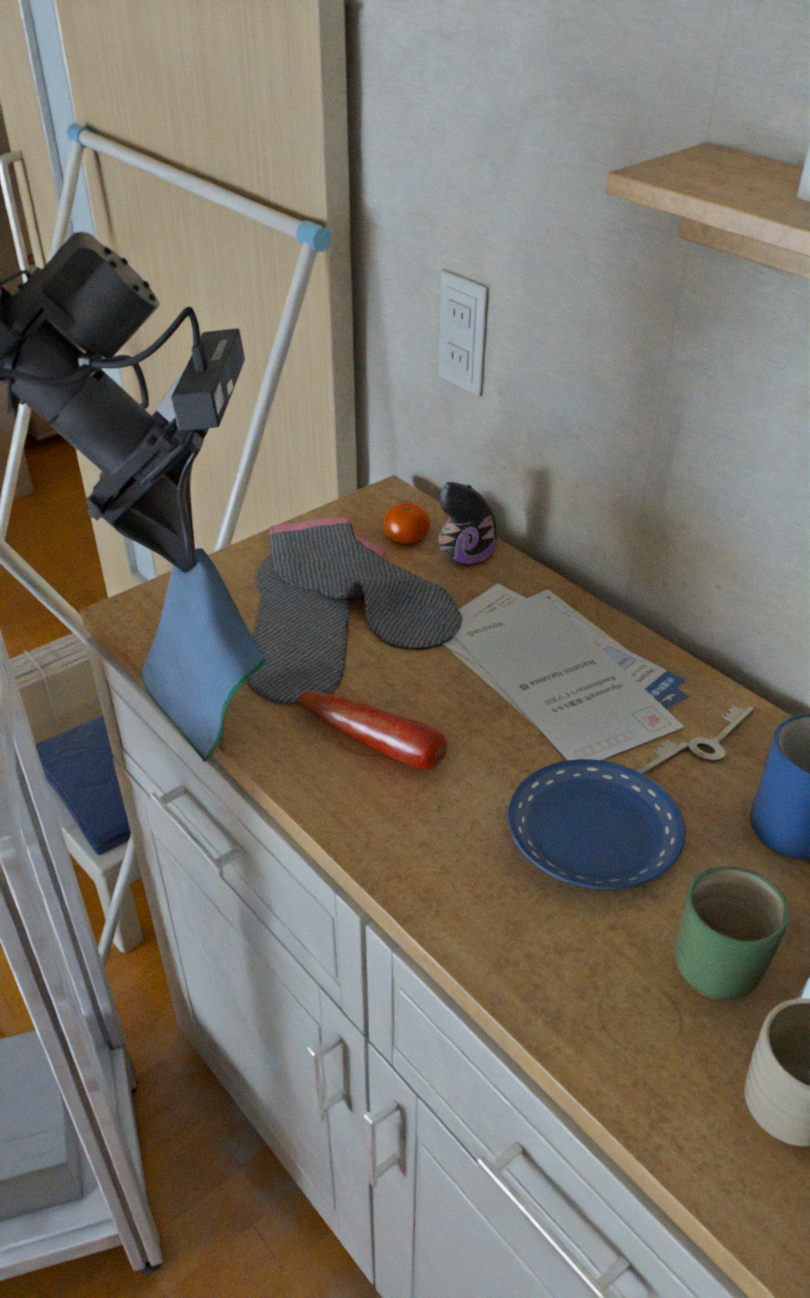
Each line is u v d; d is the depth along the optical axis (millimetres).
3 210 2747
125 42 1375
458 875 886
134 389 1812
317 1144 1319
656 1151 713
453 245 1136
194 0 1225
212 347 799
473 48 1003
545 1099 772
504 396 1174
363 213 1227
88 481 2180
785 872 880
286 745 1004
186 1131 1633
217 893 1191
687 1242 698
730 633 1065
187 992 1534
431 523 1274
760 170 802
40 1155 1349
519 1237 915
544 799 933
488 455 1238
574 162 969
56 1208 1402
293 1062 1244
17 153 1756
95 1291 1470
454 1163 963
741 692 1042
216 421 745
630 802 930
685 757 979
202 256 1453
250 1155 1603
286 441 1489
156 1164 1597
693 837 910
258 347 1441
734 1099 738
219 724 942
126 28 1360
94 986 1476
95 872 1749
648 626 1152
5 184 1768
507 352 1141
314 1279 1474
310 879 943
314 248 1202
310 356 1352
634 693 1041
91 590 2663
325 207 1201
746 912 797
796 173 795
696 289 926
